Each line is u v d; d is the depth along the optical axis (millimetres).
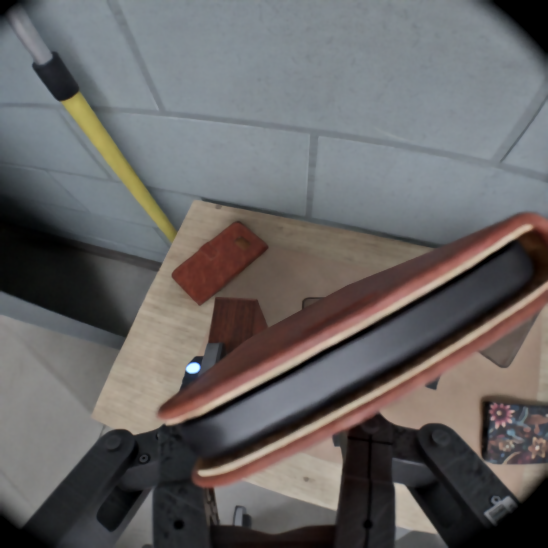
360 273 490
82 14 292
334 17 240
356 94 304
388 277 72
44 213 1010
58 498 71
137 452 88
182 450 85
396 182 404
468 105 272
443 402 400
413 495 86
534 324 425
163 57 326
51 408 1050
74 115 377
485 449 362
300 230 535
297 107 342
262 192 520
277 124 378
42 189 809
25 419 1041
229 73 325
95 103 428
